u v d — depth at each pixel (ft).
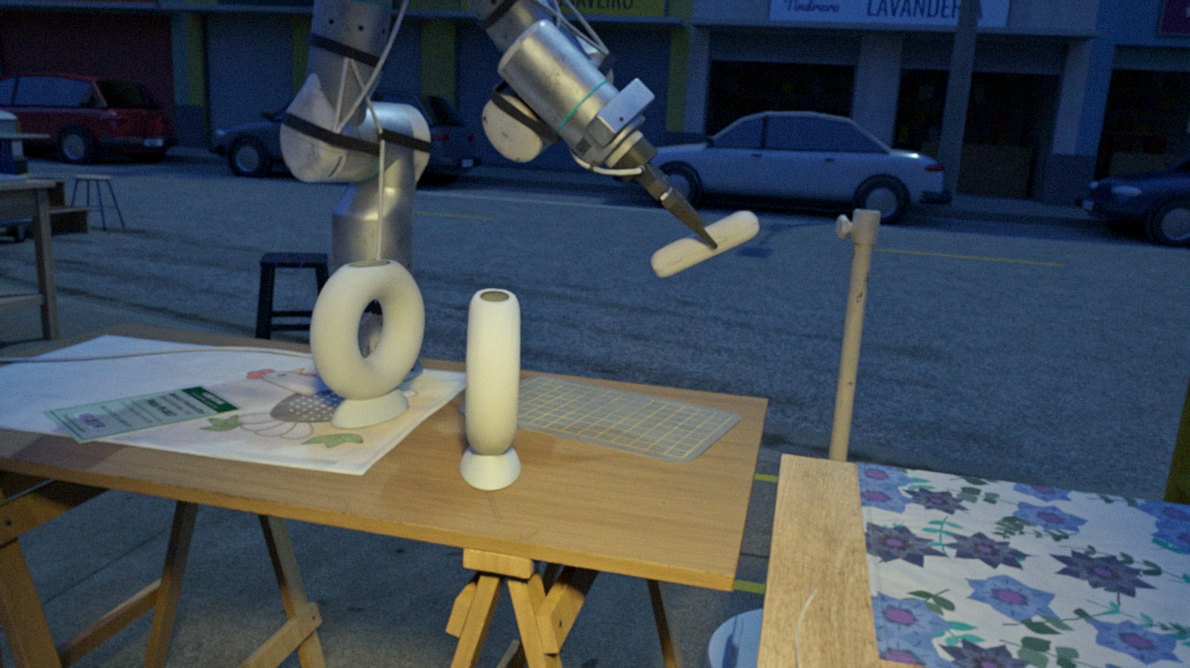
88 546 7.509
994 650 2.436
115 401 4.037
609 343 15.422
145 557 7.382
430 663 6.174
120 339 5.095
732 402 4.562
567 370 13.613
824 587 2.733
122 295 17.077
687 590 7.338
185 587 6.962
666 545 2.966
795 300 20.324
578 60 3.822
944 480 3.632
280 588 5.377
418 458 3.596
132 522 7.978
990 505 3.414
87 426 3.713
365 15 3.979
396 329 4.084
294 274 20.157
